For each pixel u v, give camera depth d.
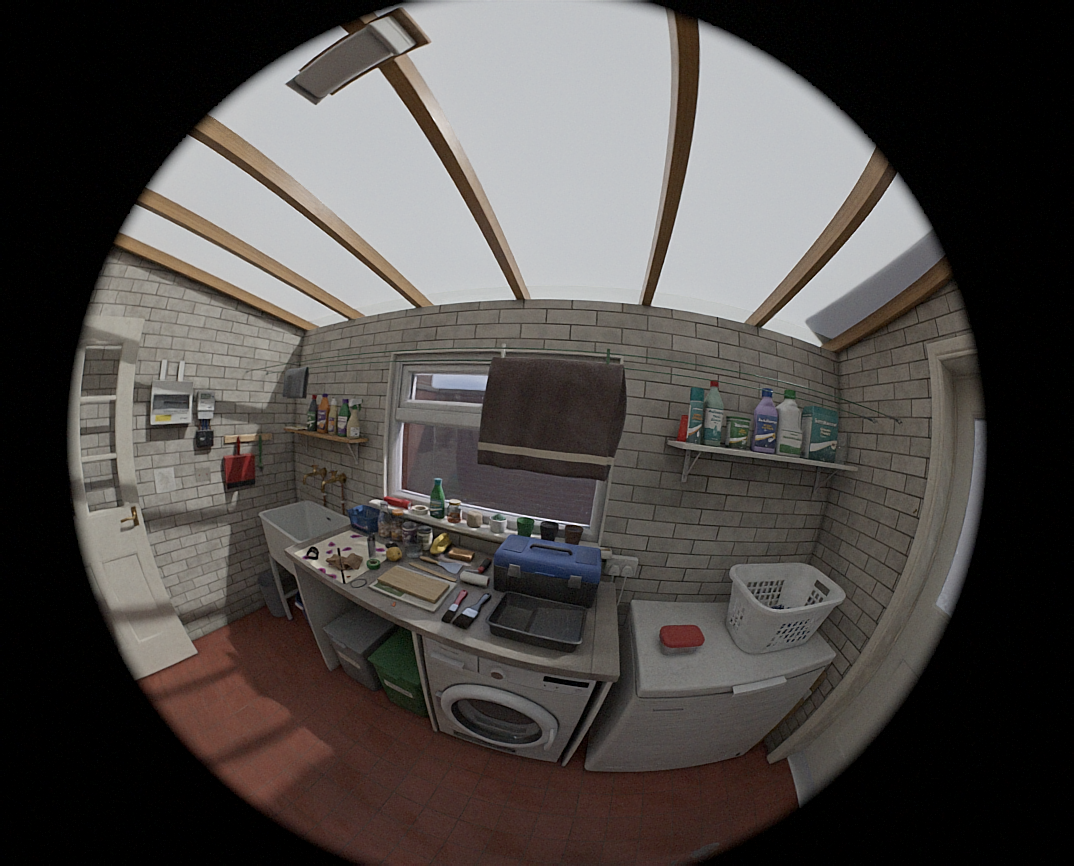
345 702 0.830
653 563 1.124
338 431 1.393
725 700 0.485
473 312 1.258
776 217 0.407
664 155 0.386
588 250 0.875
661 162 0.413
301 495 1.694
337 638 0.964
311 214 0.544
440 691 0.784
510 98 0.285
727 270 0.751
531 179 0.570
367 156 0.417
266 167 0.264
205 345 0.822
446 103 0.287
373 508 1.415
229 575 1.011
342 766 0.413
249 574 1.189
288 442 1.624
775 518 0.960
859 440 0.659
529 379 0.882
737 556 1.018
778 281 0.670
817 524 0.881
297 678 0.827
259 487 1.370
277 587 1.268
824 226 0.308
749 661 0.546
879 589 0.332
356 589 0.820
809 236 0.388
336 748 0.506
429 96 0.245
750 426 0.983
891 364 0.403
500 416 0.916
